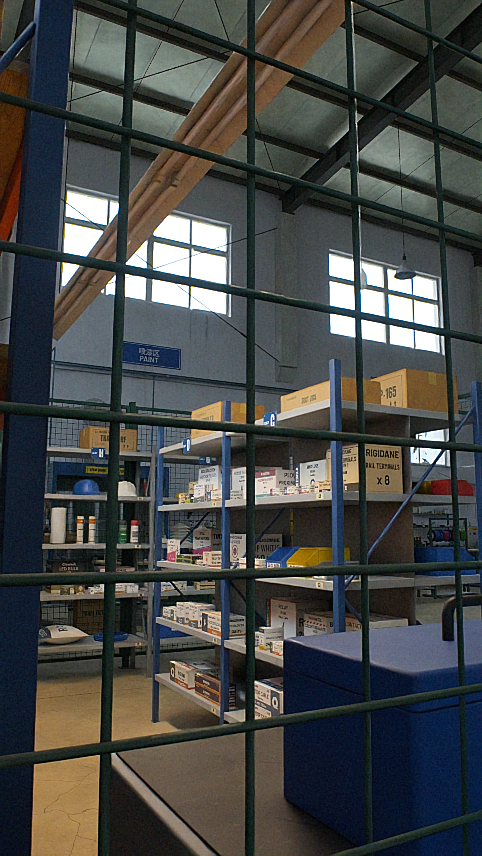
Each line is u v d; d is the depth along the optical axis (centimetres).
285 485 330.1
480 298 1665.0
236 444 384.4
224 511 343.1
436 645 62.6
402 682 51.2
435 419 295.4
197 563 375.8
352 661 56.9
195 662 397.7
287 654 66.1
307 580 270.7
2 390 118.5
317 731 60.5
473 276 1683.0
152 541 550.6
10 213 141.2
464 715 26.1
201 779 69.8
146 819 63.9
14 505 89.1
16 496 89.4
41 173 97.2
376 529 299.1
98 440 545.2
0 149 125.1
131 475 597.0
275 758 76.5
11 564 87.8
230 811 61.7
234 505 333.9
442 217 29.4
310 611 318.7
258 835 56.7
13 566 87.9
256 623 388.9
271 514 383.3
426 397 300.0
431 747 50.1
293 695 64.6
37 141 97.6
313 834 56.9
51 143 98.6
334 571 23.5
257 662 384.4
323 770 59.2
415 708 50.1
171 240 1299.9
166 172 252.4
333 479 259.7
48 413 19.5
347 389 279.6
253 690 21.8
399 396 299.2
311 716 22.3
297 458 363.0
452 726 51.4
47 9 101.2
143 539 1137.3
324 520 335.8
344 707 23.1
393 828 50.6
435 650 59.9
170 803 63.5
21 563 88.5
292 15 173.4
